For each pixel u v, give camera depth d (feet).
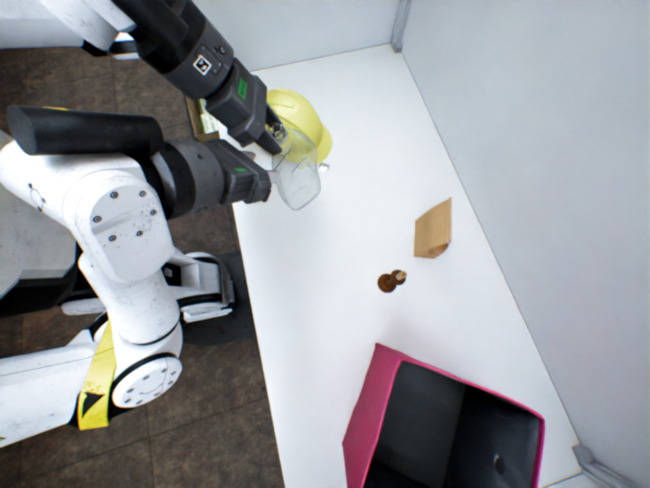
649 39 1.250
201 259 2.924
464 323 2.528
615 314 1.716
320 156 2.985
